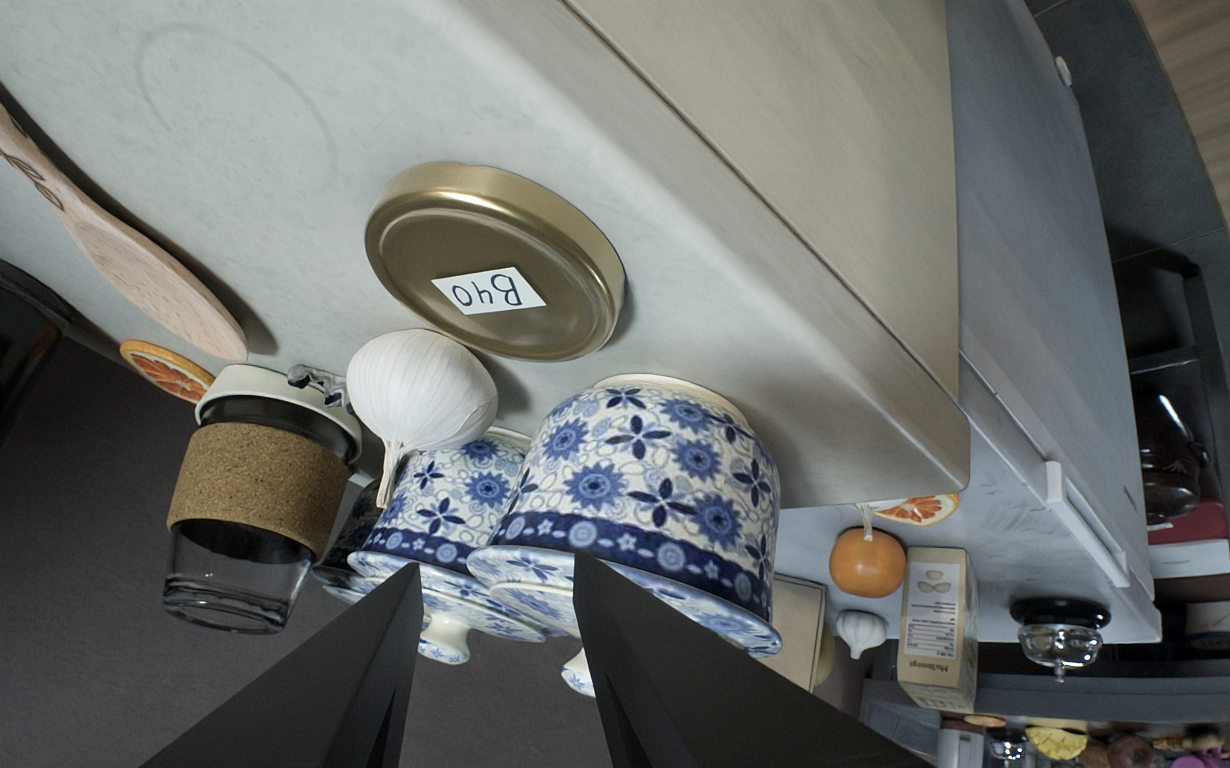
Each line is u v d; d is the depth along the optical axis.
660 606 0.079
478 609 0.283
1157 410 1.226
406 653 0.085
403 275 0.212
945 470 0.256
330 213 0.214
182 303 0.291
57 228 0.276
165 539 0.622
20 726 0.502
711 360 0.230
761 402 0.245
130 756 0.555
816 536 0.576
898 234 0.282
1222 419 1.037
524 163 0.172
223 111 0.183
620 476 0.210
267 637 0.662
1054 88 0.864
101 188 0.237
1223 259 1.169
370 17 0.144
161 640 0.598
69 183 0.225
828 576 0.666
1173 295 1.286
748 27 0.237
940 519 0.463
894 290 0.267
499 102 0.157
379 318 0.268
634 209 0.176
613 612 0.078
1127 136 1.034
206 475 0.315
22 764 0.493
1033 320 0.501
